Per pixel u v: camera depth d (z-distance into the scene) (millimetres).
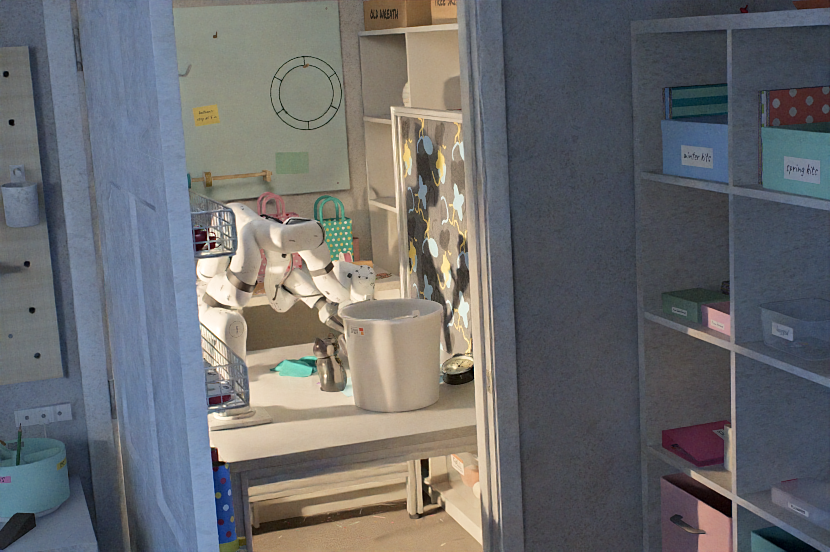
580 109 3195
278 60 5283
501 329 3203
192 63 5174
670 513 3285
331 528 4905
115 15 2302
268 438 3636
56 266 2849
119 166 2436
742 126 2811
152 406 2430
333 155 5417
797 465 2993
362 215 5519
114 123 2435
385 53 5410
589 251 3263
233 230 2218
